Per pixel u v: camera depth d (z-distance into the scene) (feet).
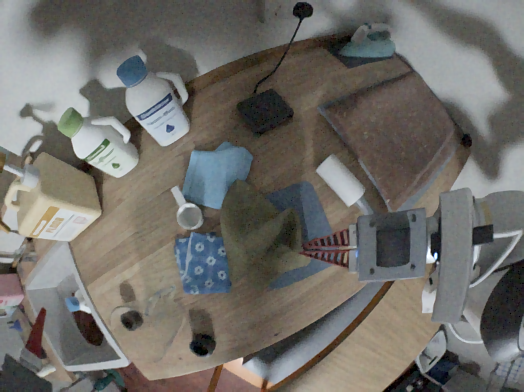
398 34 1.590
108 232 1.370
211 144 1.507
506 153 0.943
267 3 0.967
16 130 0.533
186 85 1.521
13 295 0.842
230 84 1.626
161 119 1.194
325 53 1.738
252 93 1.602
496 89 0.716
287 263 0.987
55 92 0.670
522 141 0.611
